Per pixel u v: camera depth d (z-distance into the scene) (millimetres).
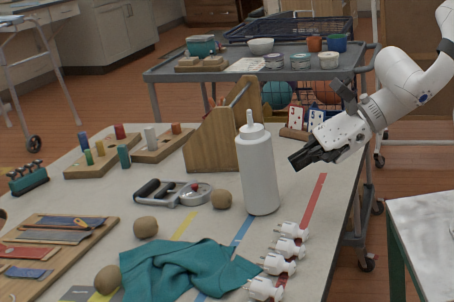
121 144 1363
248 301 815
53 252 997
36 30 4719
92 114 3955
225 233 1062
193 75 1796
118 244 1043
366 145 1456
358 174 1294
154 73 1864
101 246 1039
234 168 1320
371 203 2242
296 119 1519
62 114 3988
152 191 1236
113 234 1078
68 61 5014
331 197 1179
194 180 1245
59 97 4406
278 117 2022
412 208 1141
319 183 1244
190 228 1086
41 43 4778
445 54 935
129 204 1193
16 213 1179
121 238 1063
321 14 4698
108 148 1448
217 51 2112
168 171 1345
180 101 4148
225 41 6188
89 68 5017
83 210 1177
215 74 1786
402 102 964
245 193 1100
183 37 6552
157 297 868
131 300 870
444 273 929
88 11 4801
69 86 4707
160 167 1370
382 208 2409
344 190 1206
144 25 5632
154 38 5819
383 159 2873
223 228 1080
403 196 2574
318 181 1254
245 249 1006
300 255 953
